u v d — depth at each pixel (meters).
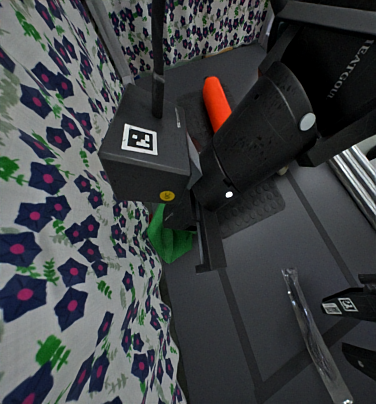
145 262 0.217
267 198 0.328
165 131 0.067
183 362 0.235
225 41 0.507
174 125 0.075
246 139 0.070
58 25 0.173
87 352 0.092
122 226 0.198
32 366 0.062
